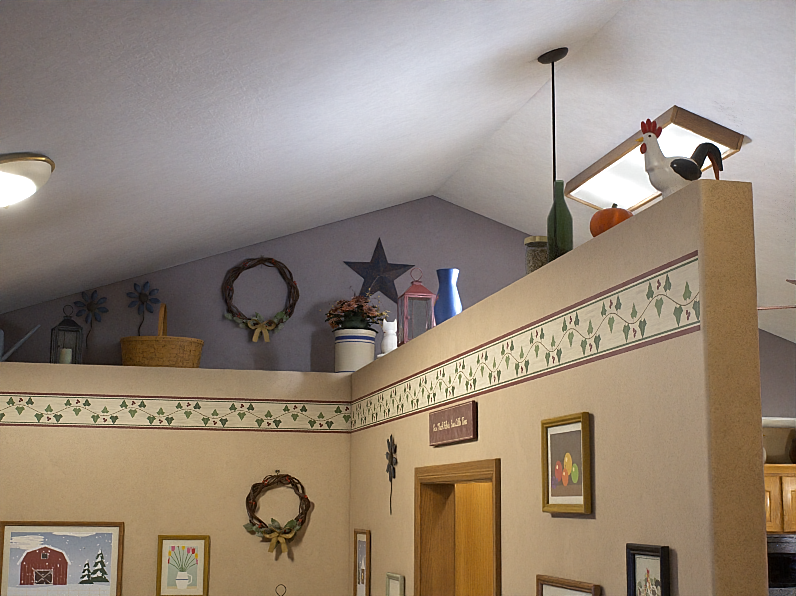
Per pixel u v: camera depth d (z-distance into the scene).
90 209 4.705
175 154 4.313
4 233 4.643
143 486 5.692
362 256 6.754
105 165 4.164
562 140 5.555
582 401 2.924
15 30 2.805
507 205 6.649
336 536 5.854
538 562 3.180
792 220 5.543
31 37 2.875
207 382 5.837
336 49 3.714
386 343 5.368
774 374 7.201
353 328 6.289
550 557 3.092
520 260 6.959
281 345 6.572
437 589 4.416
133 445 5.712
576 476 2.908
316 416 5.927
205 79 3.598
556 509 3.002
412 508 4.602
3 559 5.491
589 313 2.904
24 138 3.599
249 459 5.822
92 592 5.554
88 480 5.641
